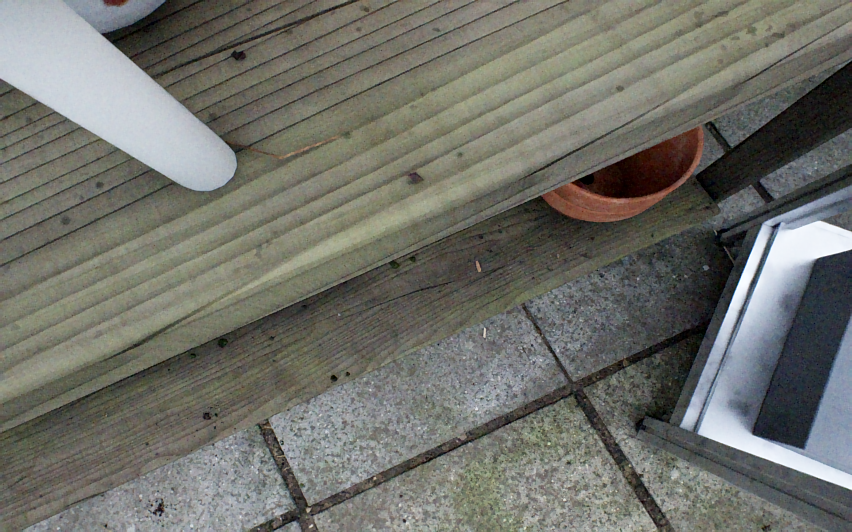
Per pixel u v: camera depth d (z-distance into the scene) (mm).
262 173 74
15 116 78
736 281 704
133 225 73
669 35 76
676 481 769
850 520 361
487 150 73
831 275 641
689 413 660
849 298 589
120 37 80
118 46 80
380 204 72
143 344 72
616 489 769
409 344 579
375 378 824
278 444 810
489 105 75
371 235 73
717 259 848
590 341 824
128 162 75
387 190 72
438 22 79
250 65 78
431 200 72
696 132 452
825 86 405
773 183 873
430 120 75
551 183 86
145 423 570
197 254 71
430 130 74
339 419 811
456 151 73
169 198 73
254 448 806
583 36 77
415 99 76
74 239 73
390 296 593
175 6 81
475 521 767
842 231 708
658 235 597
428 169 73
